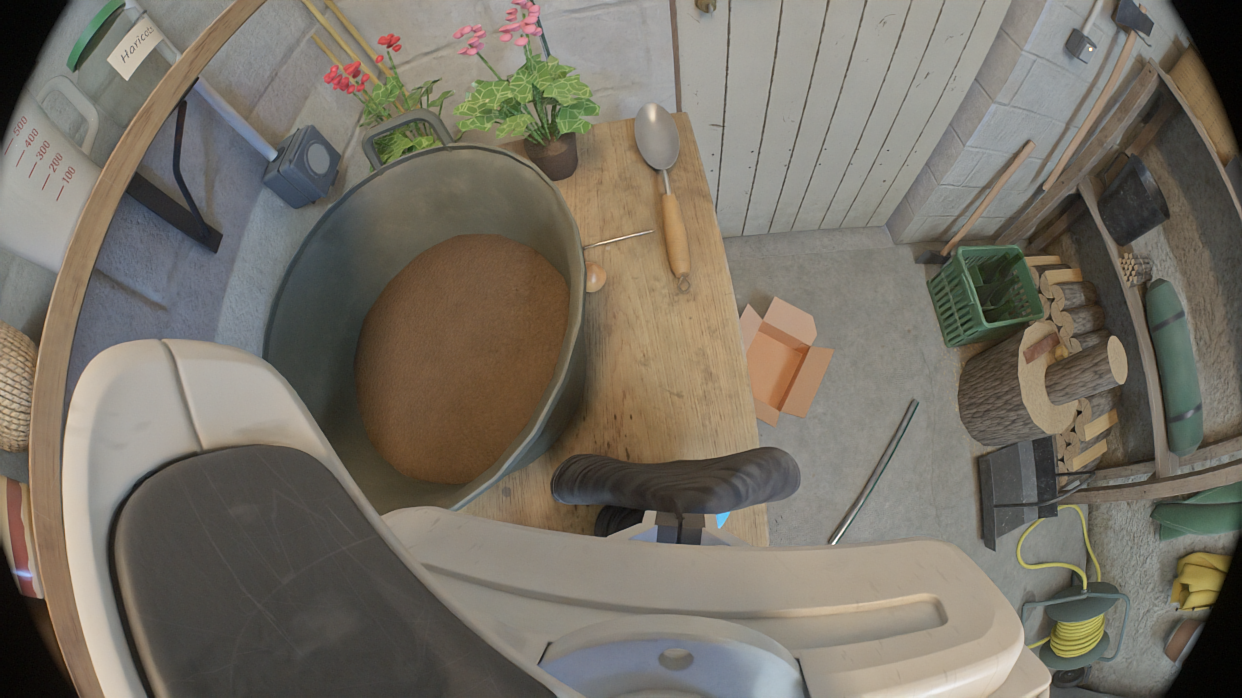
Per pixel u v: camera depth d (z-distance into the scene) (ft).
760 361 4.350
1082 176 2.145
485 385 1.419
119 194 0.259
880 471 3.697
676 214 1.739
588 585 0.312
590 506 1.511
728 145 3.310
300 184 1.210
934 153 3.197
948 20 1.663
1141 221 1.462
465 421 1.386
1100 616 1.439
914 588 0.256
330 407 1.352
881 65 2.270
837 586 0.287
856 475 3.816
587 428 1.607
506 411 1.379
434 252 1.648
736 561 0.352
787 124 3.033
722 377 1.593
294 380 1.226
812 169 3.602
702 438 1.533
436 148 1.273
